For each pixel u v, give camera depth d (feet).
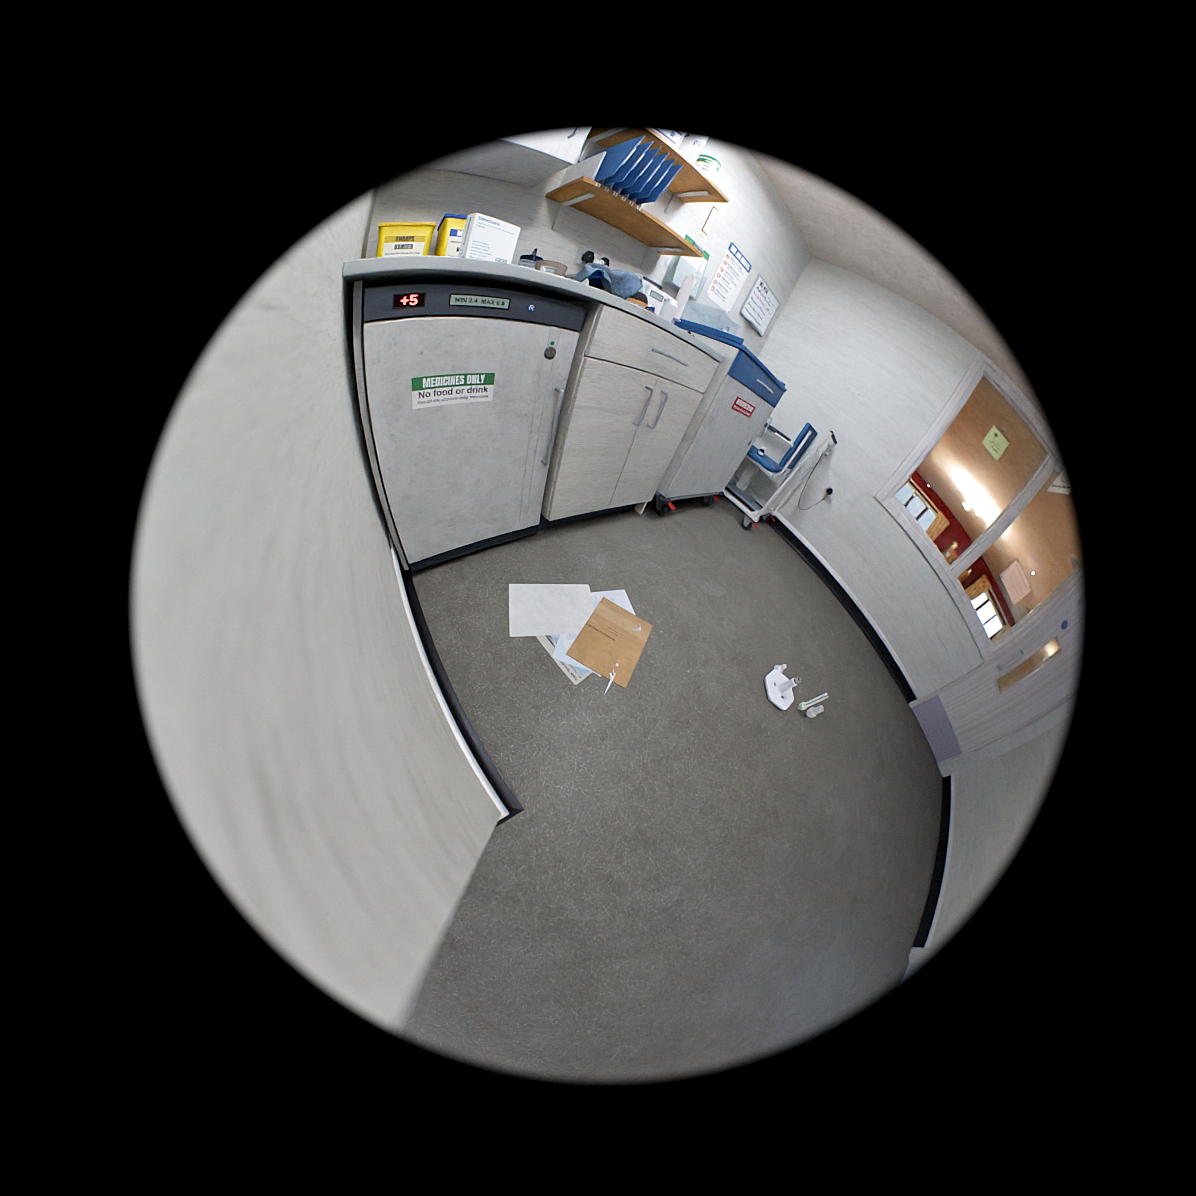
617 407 2.382
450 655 2.265
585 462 2.810
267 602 0.204
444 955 0.693
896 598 4.446
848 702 3.597
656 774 2.198
